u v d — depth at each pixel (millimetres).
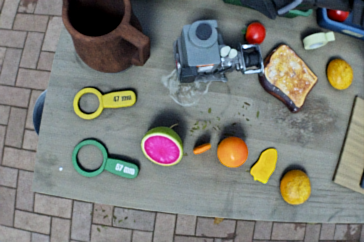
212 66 468
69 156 504
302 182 518
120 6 423
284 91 540
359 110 576
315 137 568
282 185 530
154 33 545
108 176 510
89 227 1265
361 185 552
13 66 1283
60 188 497
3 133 1250
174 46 540
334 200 561
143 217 1301
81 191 501
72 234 1251
